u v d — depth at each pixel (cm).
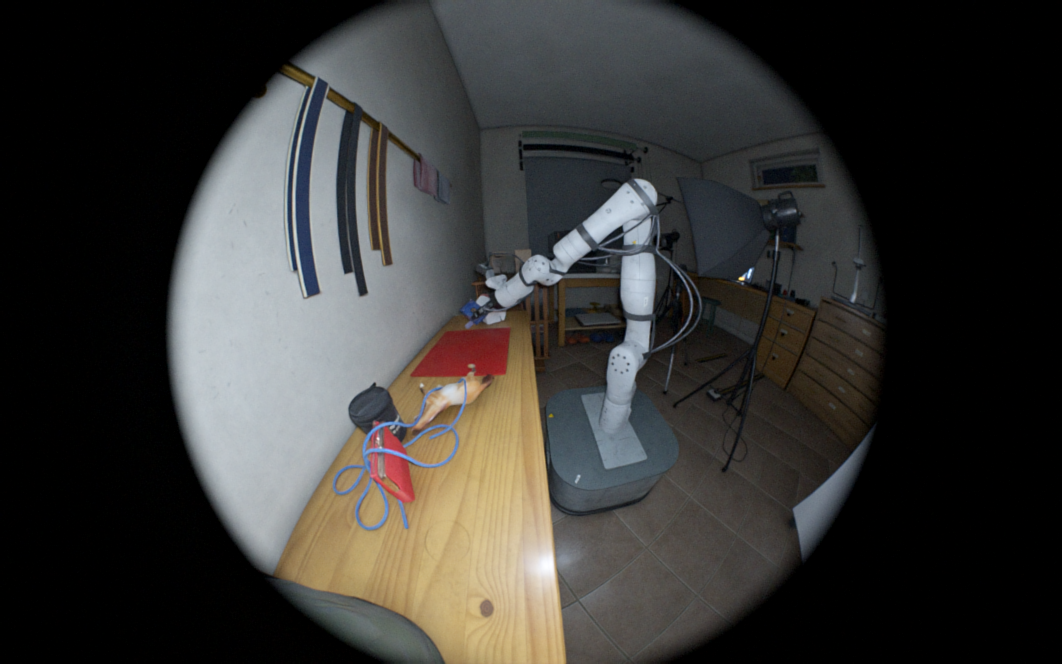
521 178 180.3
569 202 181.0
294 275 18.4
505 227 203.6
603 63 49.2
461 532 16.4
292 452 13.5
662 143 143.9
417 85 32.4
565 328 180.1
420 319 70.9
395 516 16.4
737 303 160.5
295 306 19.2
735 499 32.8
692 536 29.5
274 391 13.4
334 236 26.9
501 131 152.8
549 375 142.7
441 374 52.7
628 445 51.2
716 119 59.9
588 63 52.3
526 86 85.2
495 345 69.0
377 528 13.7
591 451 52.7
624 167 160.8
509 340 73.4
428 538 14.7
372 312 43.0
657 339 183.6
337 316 30.5
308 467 15.5
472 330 83.9
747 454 47.9
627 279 41.2
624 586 22.2
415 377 51.8
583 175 167.7
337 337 30.3
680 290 105.6
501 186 183.5
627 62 41.8
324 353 26.3
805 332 51.1
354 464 22.7
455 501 20.9
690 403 94.8
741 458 48.1
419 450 29.1
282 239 14.1
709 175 148.5
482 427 35.5
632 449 49.5
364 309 39.8
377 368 43.7
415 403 41.4
